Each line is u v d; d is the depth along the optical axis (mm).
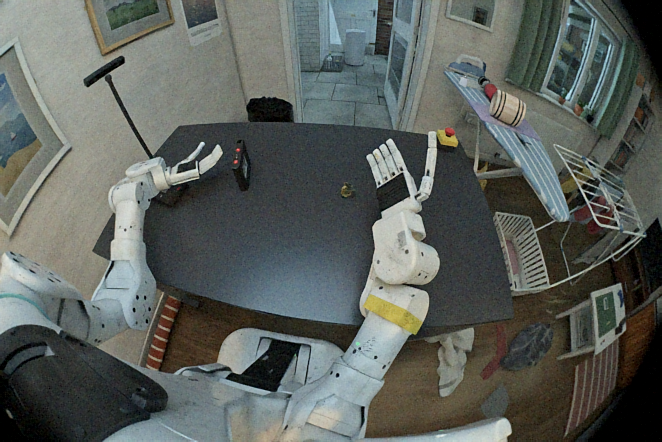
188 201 633
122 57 474
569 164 1394
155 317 1025
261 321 1113
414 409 727
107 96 629
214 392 181
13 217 273
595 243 493
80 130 541
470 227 521
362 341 289
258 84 1768
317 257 505
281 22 1289
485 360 809
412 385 821
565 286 912
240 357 690
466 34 1032
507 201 1507
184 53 1015
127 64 673
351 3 3230
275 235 547
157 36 774
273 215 586
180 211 610
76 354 66
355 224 555
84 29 377
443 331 621
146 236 557
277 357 597
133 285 348
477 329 944
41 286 111
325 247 520
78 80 460
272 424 211
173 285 465
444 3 914
